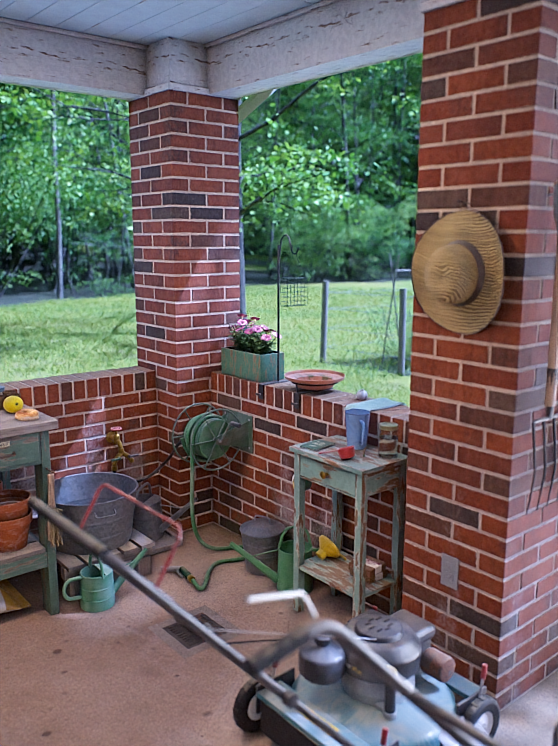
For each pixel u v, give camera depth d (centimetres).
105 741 228.6
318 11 295.9
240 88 346.8
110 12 307.4
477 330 226.3
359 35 280.4
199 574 342.4
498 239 213.3
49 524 294.7
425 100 233.2
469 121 221.1
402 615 239.0
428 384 245.8
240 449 375.4
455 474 241.5
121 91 355.6
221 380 381.0
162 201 364.4
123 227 2625.2
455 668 251.5
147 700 248.9
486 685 241.9
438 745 209.0
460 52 220.7
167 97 349.5
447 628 252.2
